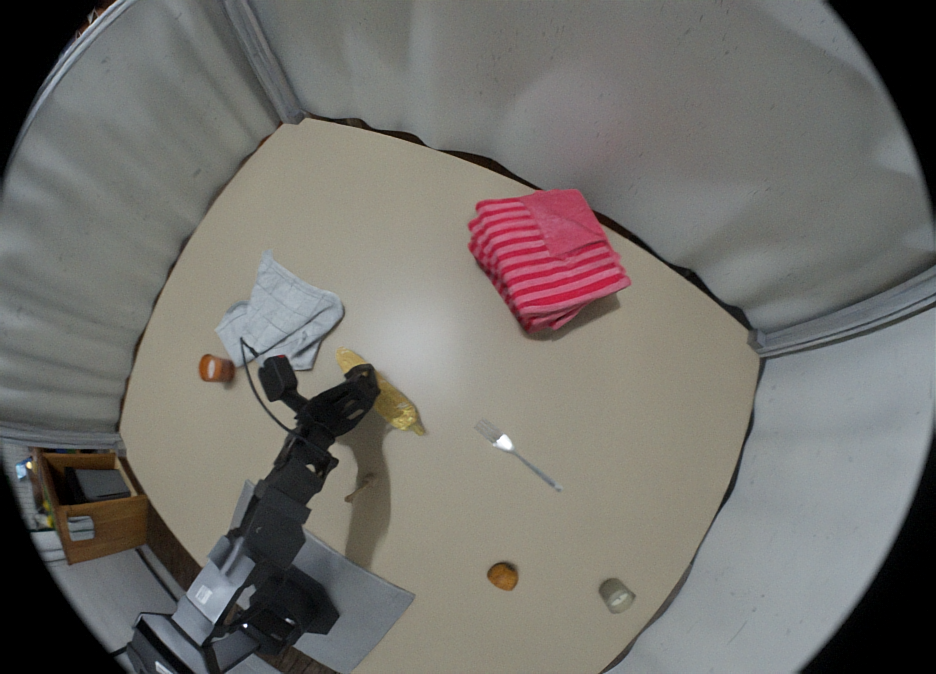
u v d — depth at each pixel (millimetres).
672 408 443
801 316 327
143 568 568
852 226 123
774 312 399
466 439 438
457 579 373
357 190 555
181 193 460
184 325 484
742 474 384
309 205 549
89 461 587
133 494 815
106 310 332
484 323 484
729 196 298
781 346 380
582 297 387
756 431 403
